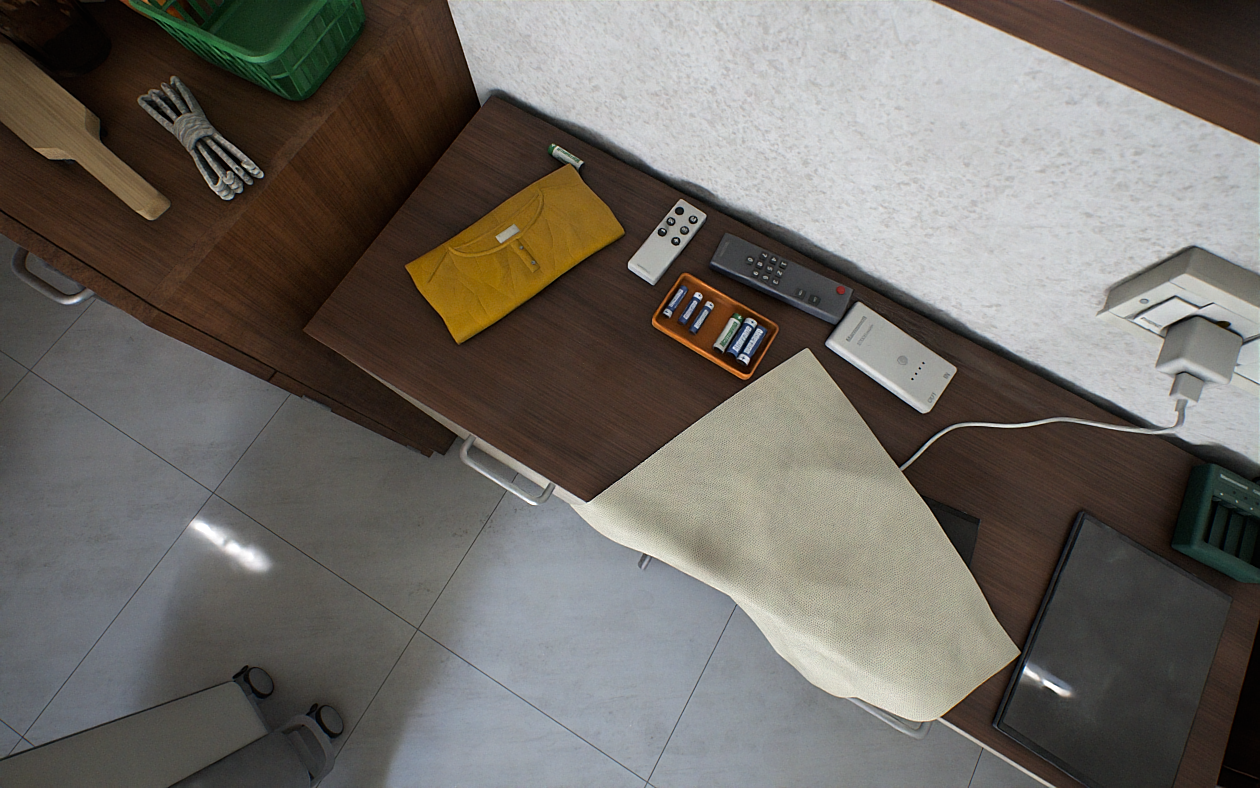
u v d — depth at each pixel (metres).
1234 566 0.579
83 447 1.395
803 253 0.718
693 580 1.333
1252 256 0.430
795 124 0.550
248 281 0.612
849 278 0.712
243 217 0.567
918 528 0.598
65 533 1.340
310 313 0.722
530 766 1.226
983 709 0.563
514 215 0.678
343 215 0.687
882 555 0.595
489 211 0.705
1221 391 0.556
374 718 1.246
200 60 0.613
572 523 1.364
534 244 0.670
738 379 0.651
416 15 0.634
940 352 0.664
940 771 1.235
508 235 0.672
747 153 0.618
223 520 1.354
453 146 0.729
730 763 1.233
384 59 0.623
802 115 0.536
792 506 0.611
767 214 0.689
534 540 1.352
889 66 0.451
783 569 0.590
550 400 0.641
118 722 0.775
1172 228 0.443
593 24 0.575
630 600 1.319
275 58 0.530
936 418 0.642
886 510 0.610
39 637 1.280
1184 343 0.455
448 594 1.317
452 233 0.696
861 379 0.653
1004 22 0.229
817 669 0.648
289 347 0.720
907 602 0.578
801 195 0.630
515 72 0.709
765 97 0.541
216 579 1.318
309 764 0.988
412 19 0.632
